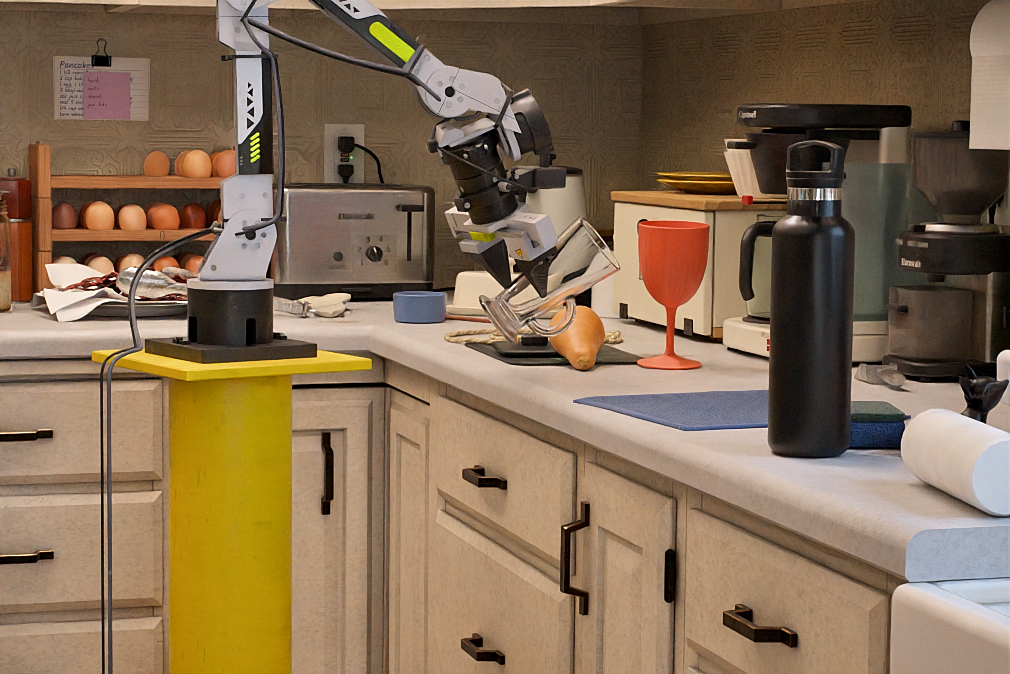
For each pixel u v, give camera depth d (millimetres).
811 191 1988
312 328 3243
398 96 3896
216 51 3799
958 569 1667
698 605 2093
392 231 3694
